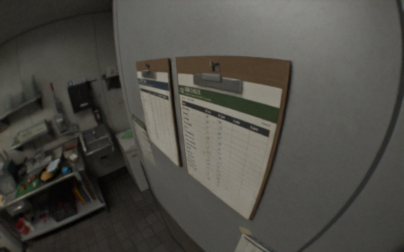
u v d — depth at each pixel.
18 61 0.810
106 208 1.715
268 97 0.178
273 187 0.227
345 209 0.131
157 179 0.802
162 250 1.389
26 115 1.130
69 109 1.614
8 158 0.859
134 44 0.446
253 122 0.209
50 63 1.205
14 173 0.919
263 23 0.149
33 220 1.001
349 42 0.086
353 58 0.090
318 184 0.163
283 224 0.231
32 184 0.966
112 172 2.385
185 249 1.266
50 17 0.849
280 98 0.166
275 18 0.135
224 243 0.466
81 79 1.503
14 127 0.998
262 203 0.258
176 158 0.455
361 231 0.107
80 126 1.801
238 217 0.336
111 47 1.739
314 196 0.171
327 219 0.157
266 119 0.191
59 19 1.031
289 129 0.178
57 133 1.559
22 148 1.143
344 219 0.133
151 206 1.969
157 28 0.315
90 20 1.356
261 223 0.278
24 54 0.850
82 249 1.173
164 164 0.600
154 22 0.315
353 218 0.121
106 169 2.294
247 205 0.280
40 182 1.041
